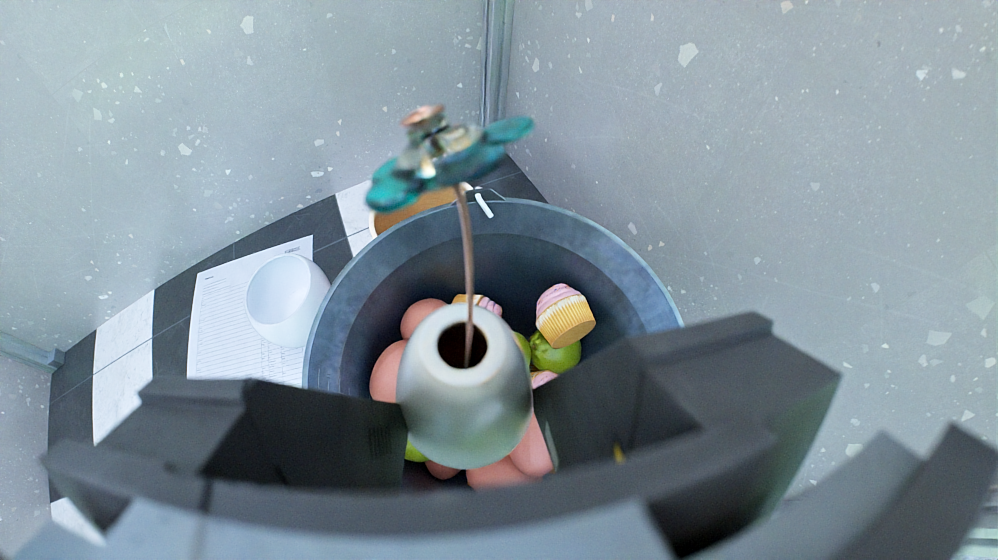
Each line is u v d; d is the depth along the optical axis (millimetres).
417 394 85
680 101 279
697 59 235
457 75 537
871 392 174
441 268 357
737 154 249
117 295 412
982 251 69
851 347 192
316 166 541
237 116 372
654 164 355
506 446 122
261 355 448
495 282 405
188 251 485
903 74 85
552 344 334
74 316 345
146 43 196
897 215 128
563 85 431
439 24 433
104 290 380
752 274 286
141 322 439
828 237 192
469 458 116
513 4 420
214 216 475
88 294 352
